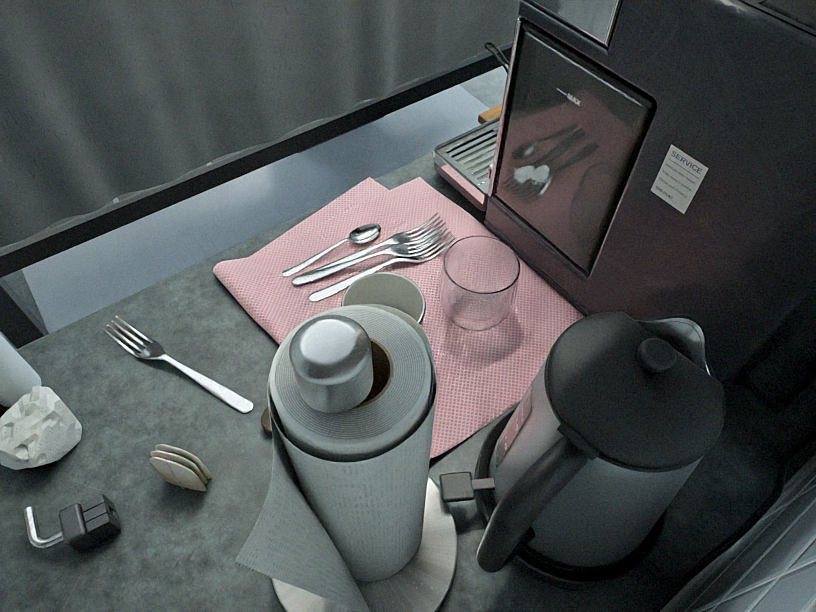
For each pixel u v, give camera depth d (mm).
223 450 590
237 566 525
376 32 1062
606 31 480
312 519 334
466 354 658
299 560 310
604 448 370
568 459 376
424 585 498
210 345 664
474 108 2033
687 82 443
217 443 594
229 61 940
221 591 513
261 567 278
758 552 415
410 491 357
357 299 627
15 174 864
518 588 517
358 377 262
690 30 422
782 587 294
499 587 518
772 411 624
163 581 517
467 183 763
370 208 793
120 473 574
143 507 555
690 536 546
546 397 404
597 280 637
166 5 830
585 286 659
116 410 614
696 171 473
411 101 1272
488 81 2541
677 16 425
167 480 559
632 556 518
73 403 618
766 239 451
